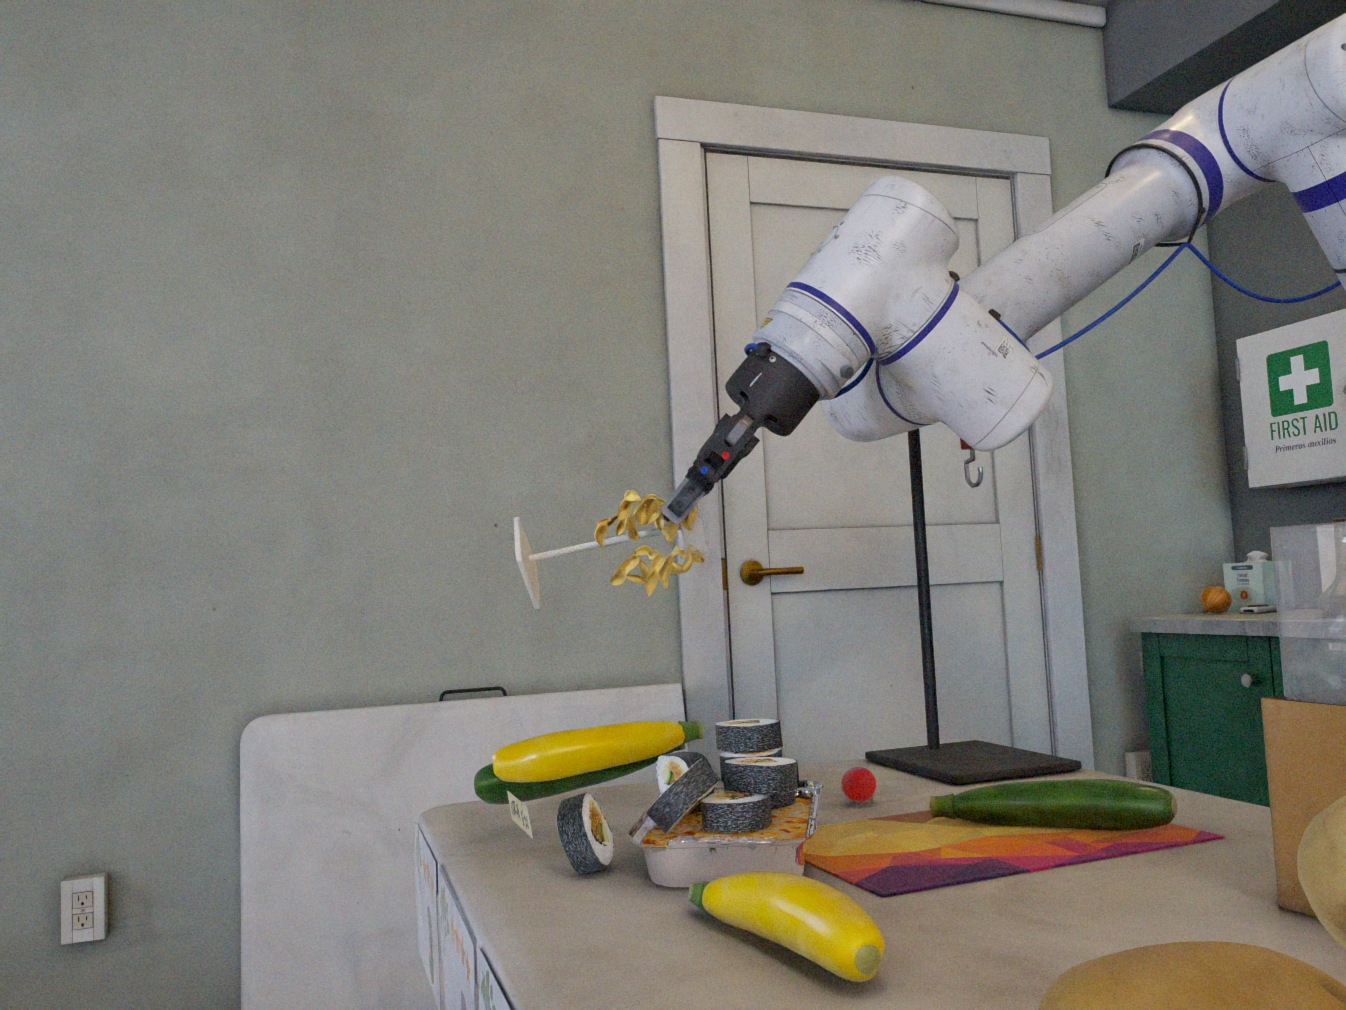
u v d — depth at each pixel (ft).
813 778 4.218
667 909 2.593
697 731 3.560
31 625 6.854
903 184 3.125
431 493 7.730
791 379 3.094
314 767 6.979
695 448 8.342
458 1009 2.861
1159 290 10.035
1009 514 9.301
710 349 8.458
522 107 8.195
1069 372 9.625
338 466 7.540
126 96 7.301
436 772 7.202
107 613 6.998
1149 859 2.828
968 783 3.963
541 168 8.202
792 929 2.138
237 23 7.575
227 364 7.363
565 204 8.240
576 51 8.375
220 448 7.303
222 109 7.494
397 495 7.652
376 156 7.808
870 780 3.643
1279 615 8.339
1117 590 9.591
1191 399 10.047
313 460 7.490
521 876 2.962
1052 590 9.291
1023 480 9.377
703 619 8.243
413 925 6.906
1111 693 9.476
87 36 7.255
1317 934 2.207
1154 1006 0.836
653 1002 2.015
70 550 6.961
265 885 6.708
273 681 7.285
